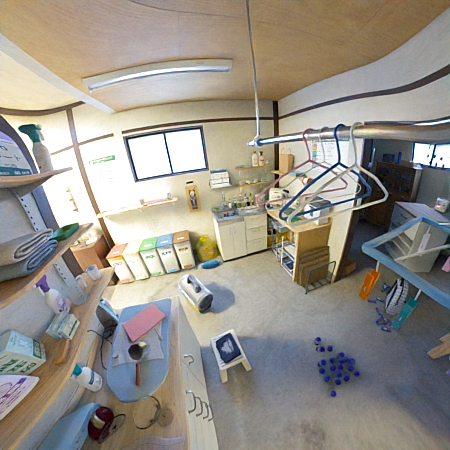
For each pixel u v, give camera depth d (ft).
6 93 3.881
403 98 2.711
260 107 7.854
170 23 1.876
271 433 2.668
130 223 8.270
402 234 7.280
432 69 2.237
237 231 8.410
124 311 3.130
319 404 3.093
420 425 2.519
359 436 2.428
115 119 6.133
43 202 2.071
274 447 2.439
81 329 1.699
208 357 4.728
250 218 8.329
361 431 2.471
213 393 3.732
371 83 3.318
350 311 5.559
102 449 1.369
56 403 1.516
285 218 1.259
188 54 3.054
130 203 7.873
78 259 6.771
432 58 2.228
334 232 6.502
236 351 4.121
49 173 1.575
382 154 10.210
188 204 8.867
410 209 6.440
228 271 8.531
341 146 5.196
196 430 1.792
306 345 4.747
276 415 3.053
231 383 3.974
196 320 6.034
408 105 2.671
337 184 5.825
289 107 7.228
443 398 2.768
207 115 7.323
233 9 1.761
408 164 7.774
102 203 7.398
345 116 4.654
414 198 8.356
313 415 2.874
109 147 6.534
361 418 2.610
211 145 7.974
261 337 5.217
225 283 7.758
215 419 3.071
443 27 2.161
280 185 9.931
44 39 1.873
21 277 1.170
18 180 1.130
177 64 3.333
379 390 2.961
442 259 6.585
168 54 2.868
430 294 0.445
